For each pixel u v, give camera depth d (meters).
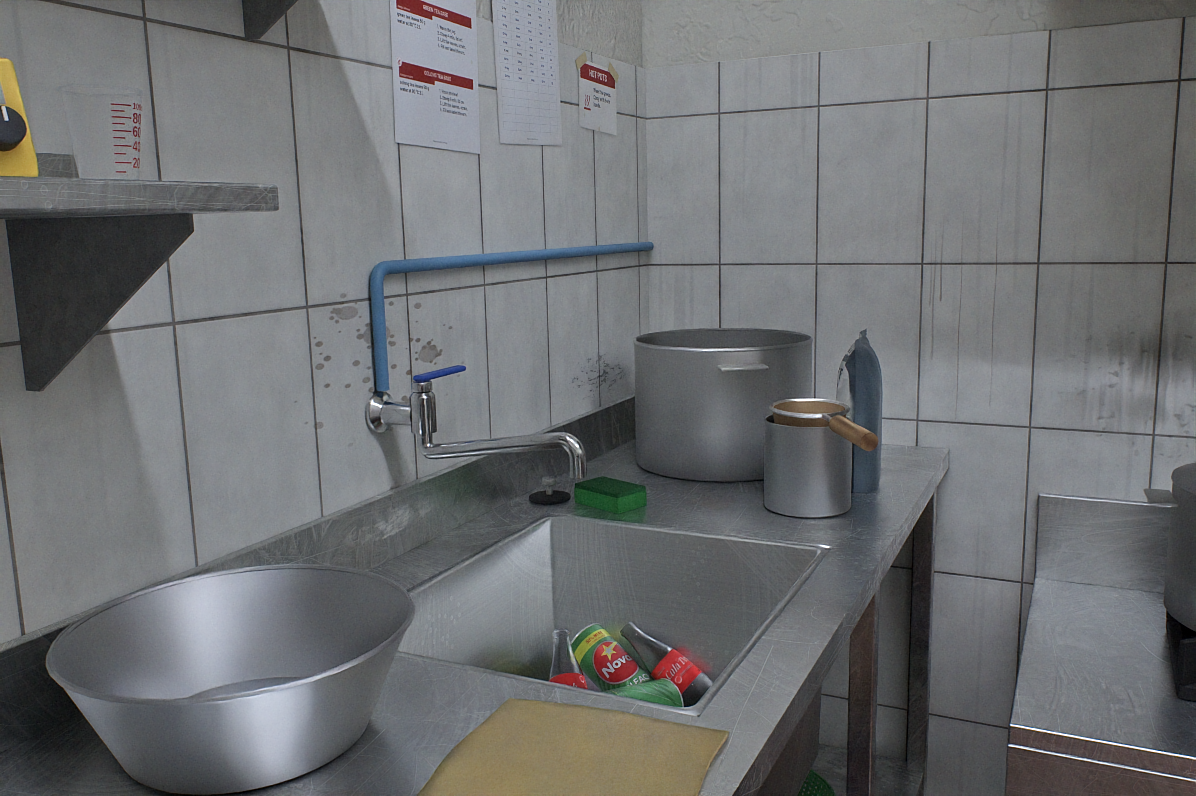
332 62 1.241
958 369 1.908
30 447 0.913
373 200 1.325
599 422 1.930
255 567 1.031
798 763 1.305
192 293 1.068
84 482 0.965
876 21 1.877
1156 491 1.507
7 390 0.891
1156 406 1.772
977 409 1.905
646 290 2.149
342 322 1.284
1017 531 1.909
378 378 1.335
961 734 2.020
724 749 0.860
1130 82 1.709
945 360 1.916
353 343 1.305
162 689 0.955
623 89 1.992
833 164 1.947
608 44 1.937
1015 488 1.898
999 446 1.898
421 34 1.396
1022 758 1.352
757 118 1.997
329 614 1.016
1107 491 1.829
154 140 1.015
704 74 2.029
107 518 0.990
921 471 1.769
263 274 1.157
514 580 1.464
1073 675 1.489
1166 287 1.736
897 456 1.883
